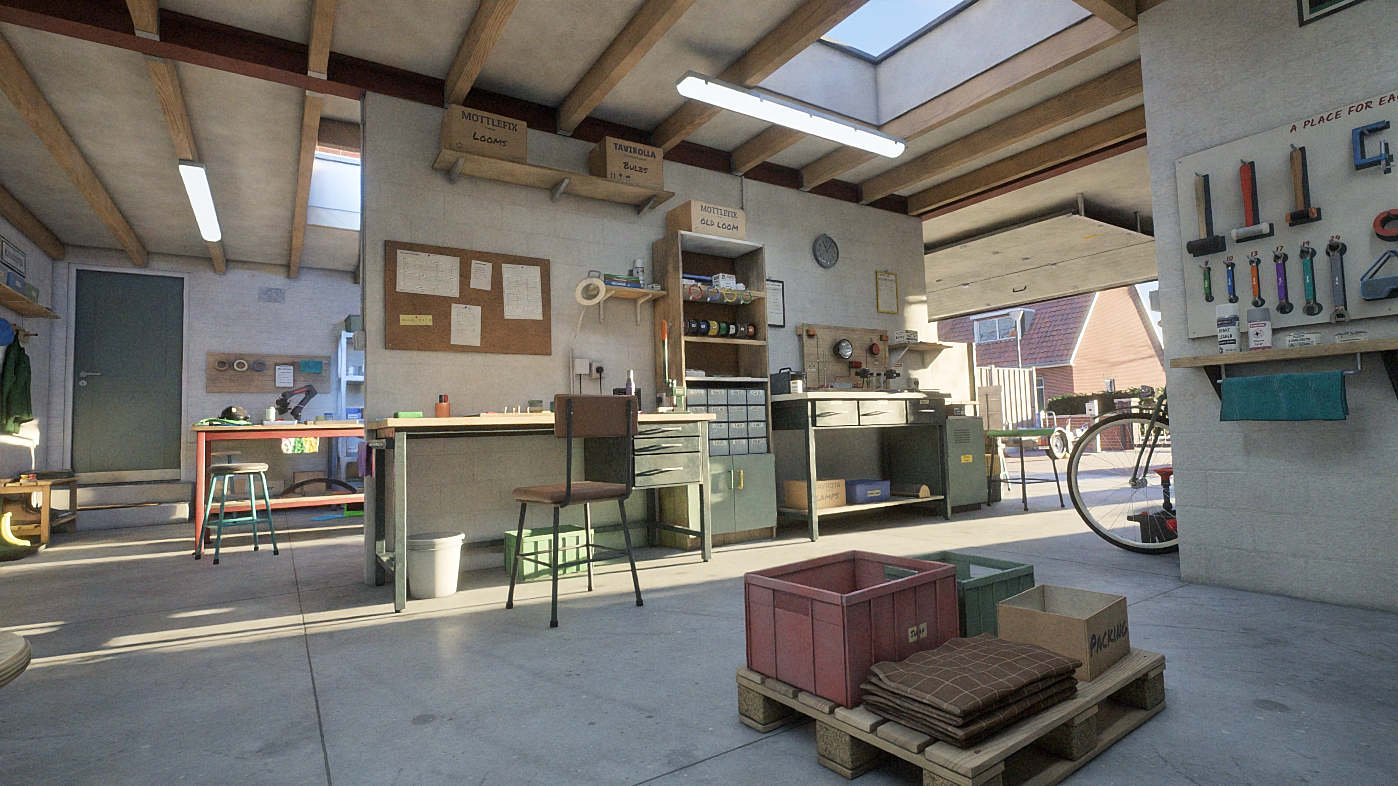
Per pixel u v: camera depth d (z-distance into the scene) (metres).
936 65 3.744
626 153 3.706
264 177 4.598
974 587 1.587
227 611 2.665
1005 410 14.277
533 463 3.546
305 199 4.641
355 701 1.699
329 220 5.237
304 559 3.801
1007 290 8.042
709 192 4.323
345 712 1.632
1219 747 1.323
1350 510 2.246
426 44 3.111
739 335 4.111
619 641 2.119
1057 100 3.793
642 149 3.764
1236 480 2.513
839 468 4.792
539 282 3.624
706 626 2.250
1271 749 1.308
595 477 3.492
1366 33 2.222
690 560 3.405
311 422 4.911
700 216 3.887
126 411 6.122
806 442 3.885
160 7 2.789
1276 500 2.412
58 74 3.260
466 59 3.024
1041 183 5.205
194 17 2.853
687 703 1.620
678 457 3.287
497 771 1.320
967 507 4.926
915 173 4.632
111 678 1.929
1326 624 2.061
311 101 3.313
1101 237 6.306
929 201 5.221
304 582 3.173
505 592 2.836
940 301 8.783
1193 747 1.326
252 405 6.620
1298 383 2.167
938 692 1.158
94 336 6.036
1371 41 2.212
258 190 4.830
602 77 3.226
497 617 2.447
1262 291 2.435
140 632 2.401
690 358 4.137
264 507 4.312
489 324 3.458
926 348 5.219
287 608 2.682
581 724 1.522
